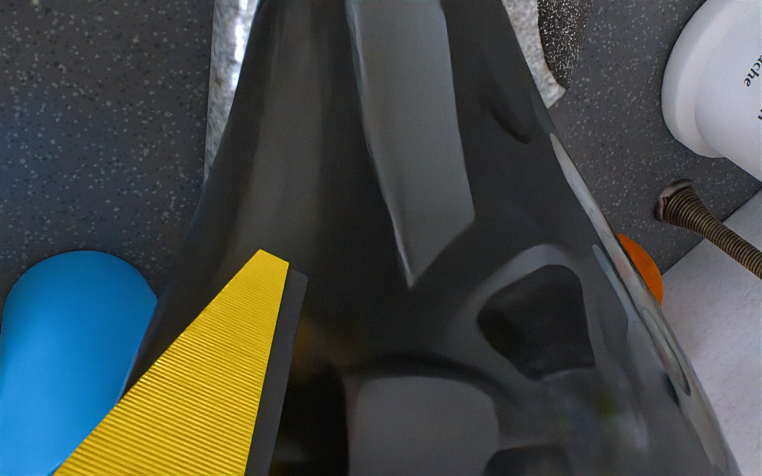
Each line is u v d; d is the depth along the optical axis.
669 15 0.303
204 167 0.247
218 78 0.225
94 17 0.219
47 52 0.219
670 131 0.337
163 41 0.231
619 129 0.329
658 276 0.335
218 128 0.233
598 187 0.344
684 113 0.319
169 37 0.231
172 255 0.276
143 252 0.270
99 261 0.252
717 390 0.354
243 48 0.216
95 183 0.248
